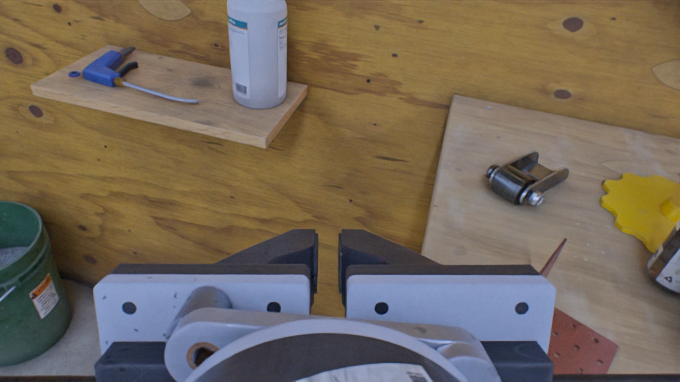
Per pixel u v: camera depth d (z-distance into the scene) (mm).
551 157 651
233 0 679
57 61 983
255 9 667
